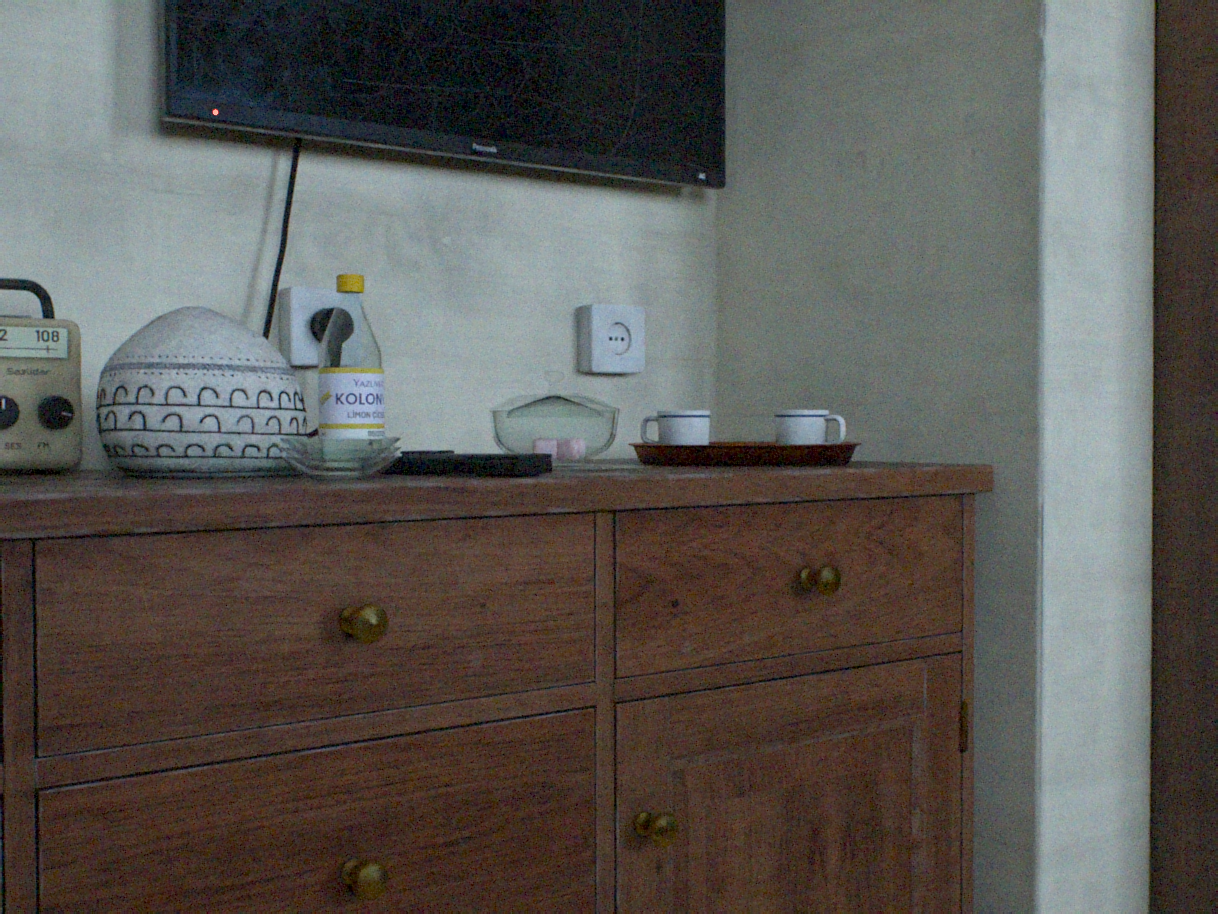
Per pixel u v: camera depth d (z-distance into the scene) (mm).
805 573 1432
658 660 1325
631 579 1304
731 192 1938
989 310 1617
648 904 1323
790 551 1424
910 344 1706
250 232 1574
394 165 1678
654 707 1323
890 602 1513
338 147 1635
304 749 1121
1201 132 1627
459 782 1199
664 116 1811
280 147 1593
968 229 1638
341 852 1135
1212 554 1626
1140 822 1684
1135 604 1669
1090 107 1603
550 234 1812
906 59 1703
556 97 1711
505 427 1778
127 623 1029
